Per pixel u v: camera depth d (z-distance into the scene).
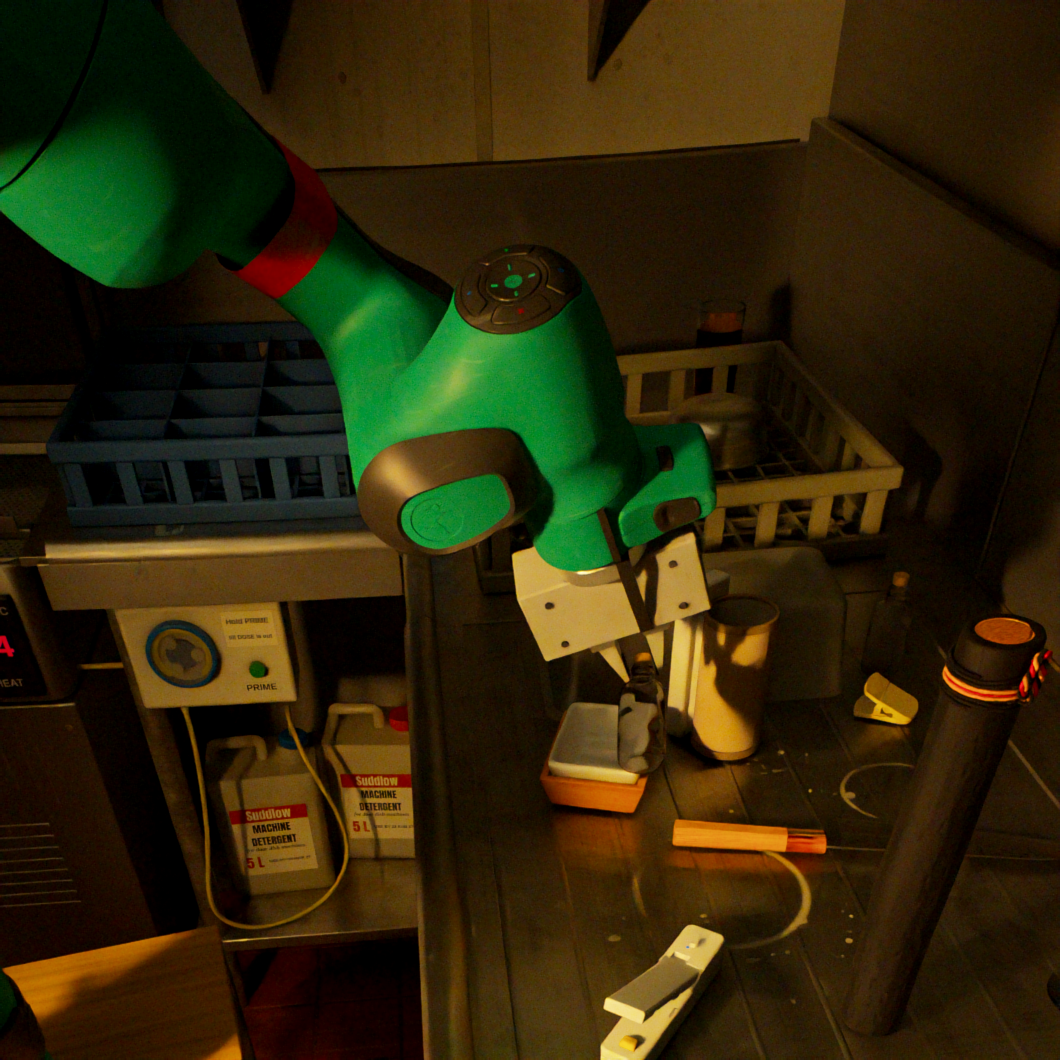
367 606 2.270
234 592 1.485
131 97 0.516
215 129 0.553
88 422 1.557
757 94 1.794
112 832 1.765
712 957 0.844
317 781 1.851
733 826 0.979
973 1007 0.842
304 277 0.697
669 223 1.862
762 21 1.740
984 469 1.308
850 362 1.679
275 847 1.970
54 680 1.588
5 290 1.812
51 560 1.441
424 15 1.700
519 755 1.112
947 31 1.435
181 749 2.216
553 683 1.192
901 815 0.712
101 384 1.713
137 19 0.516
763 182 1.840
